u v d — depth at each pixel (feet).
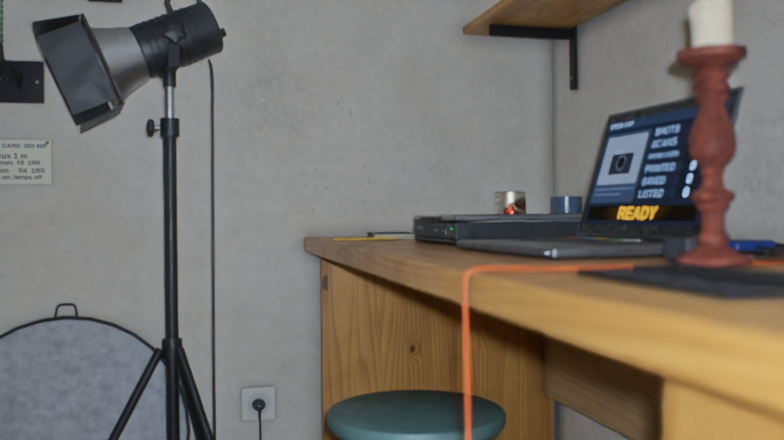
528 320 2.128
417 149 6.838
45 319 6.058
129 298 6.259
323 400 6.530
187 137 6.364
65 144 6.137
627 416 5.633
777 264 2.833
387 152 6.773
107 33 5.067
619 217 4.070
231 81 6.448
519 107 7.070
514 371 6.945
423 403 4.575
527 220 4.843
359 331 6.602
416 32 6.832
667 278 2.095
